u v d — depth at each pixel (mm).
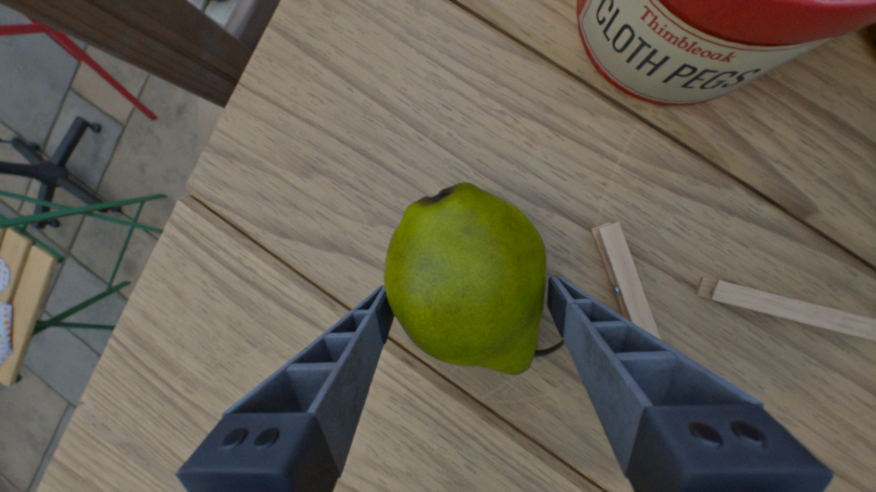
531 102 138
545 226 142
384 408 160
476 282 89
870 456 132
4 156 1151
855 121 123
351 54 147
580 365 89
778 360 134
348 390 78
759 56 91
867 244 126
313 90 151
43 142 1121
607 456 147
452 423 156
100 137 1087
